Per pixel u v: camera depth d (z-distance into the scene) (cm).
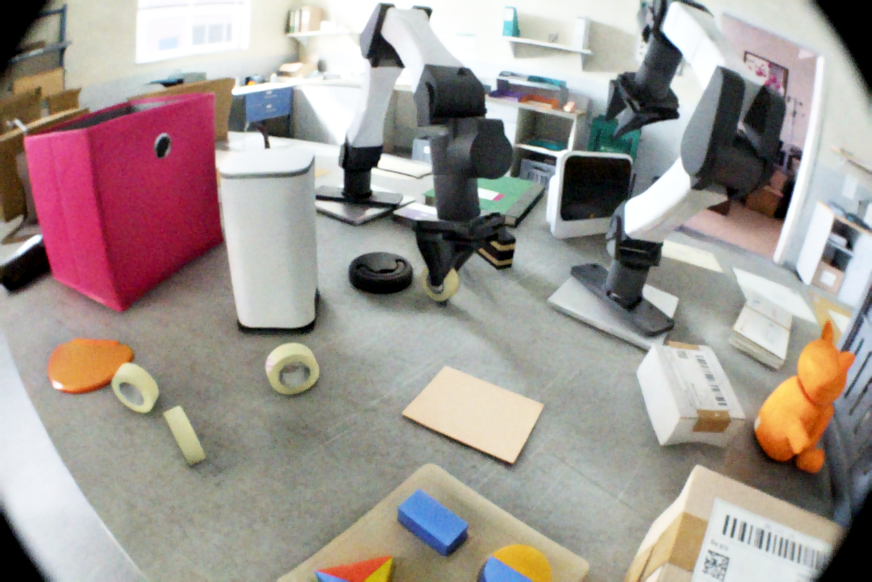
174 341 49.8
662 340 57.3
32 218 78.0
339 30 403.1
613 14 297.5
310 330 54.6
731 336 58.9
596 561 30.0
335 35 432.5
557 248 83.9
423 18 57.0
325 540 30.8
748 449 40.1
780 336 57.3
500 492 36.7
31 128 78.8
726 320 65.9
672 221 49.8
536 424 44.4
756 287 79.1
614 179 88.5
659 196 49.4
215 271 65.7
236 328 53.8
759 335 57.1
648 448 41.4
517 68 364.4
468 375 50.4
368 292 64.1
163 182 56.0
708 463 38.9
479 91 50.1
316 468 37.2
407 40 54.6
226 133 152.7
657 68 50.9
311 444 39.6
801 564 17.9
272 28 411.7
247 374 46.8
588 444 42.0
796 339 61.9
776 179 470.1
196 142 60.6
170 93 116.3
